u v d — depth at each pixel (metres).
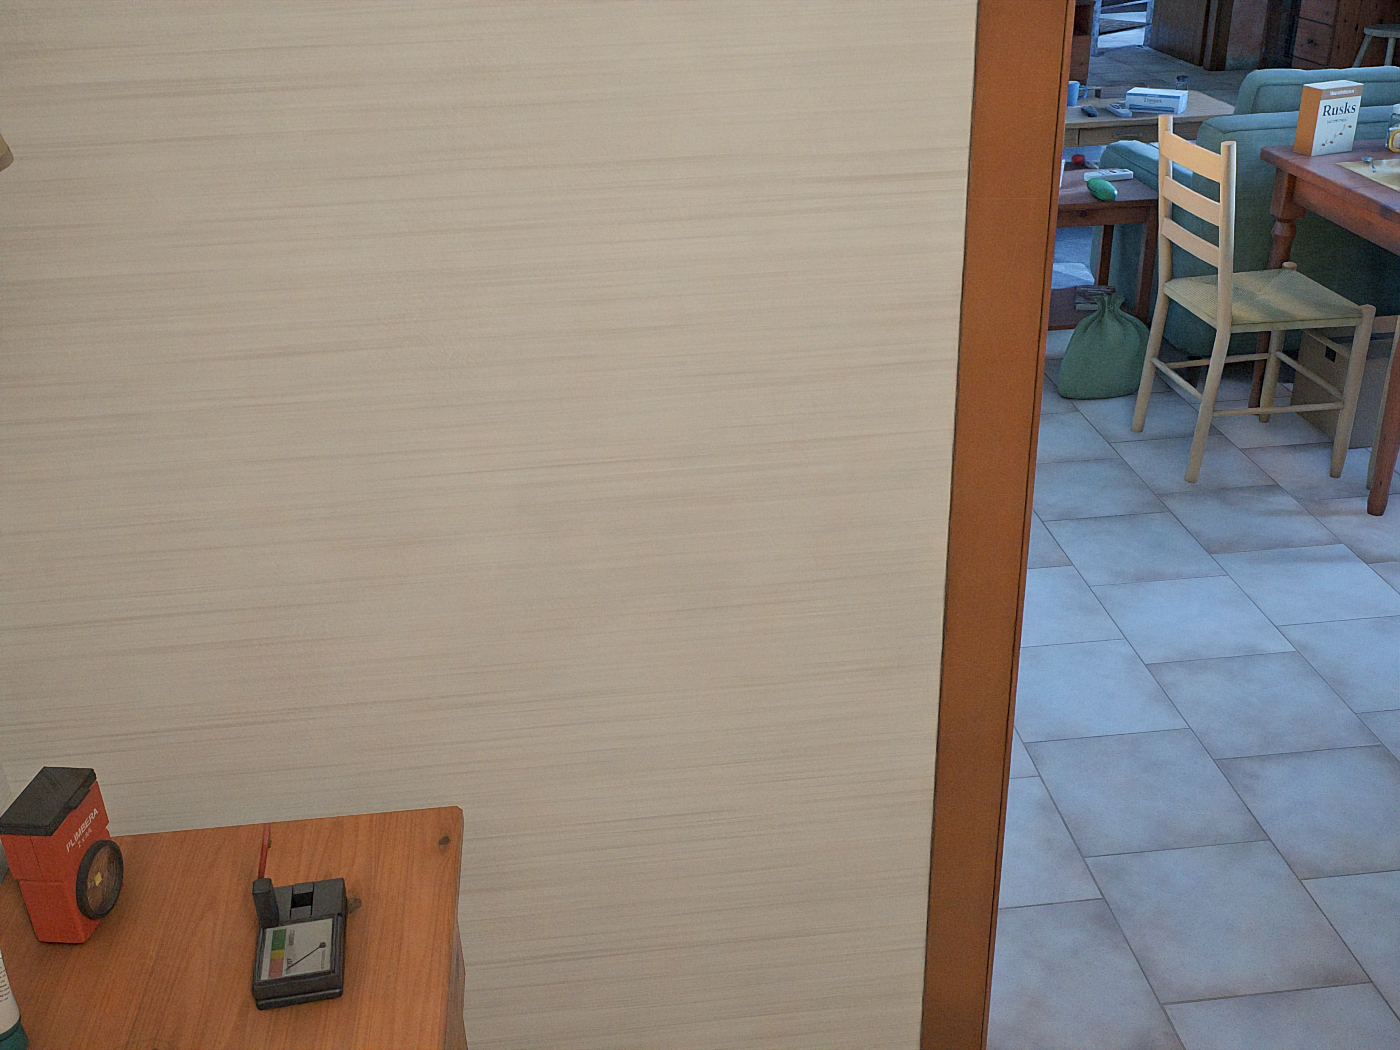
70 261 1.057
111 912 1.150
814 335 1.143
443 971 1.079
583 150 1.058
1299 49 7.928
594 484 1.184
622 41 1.025
